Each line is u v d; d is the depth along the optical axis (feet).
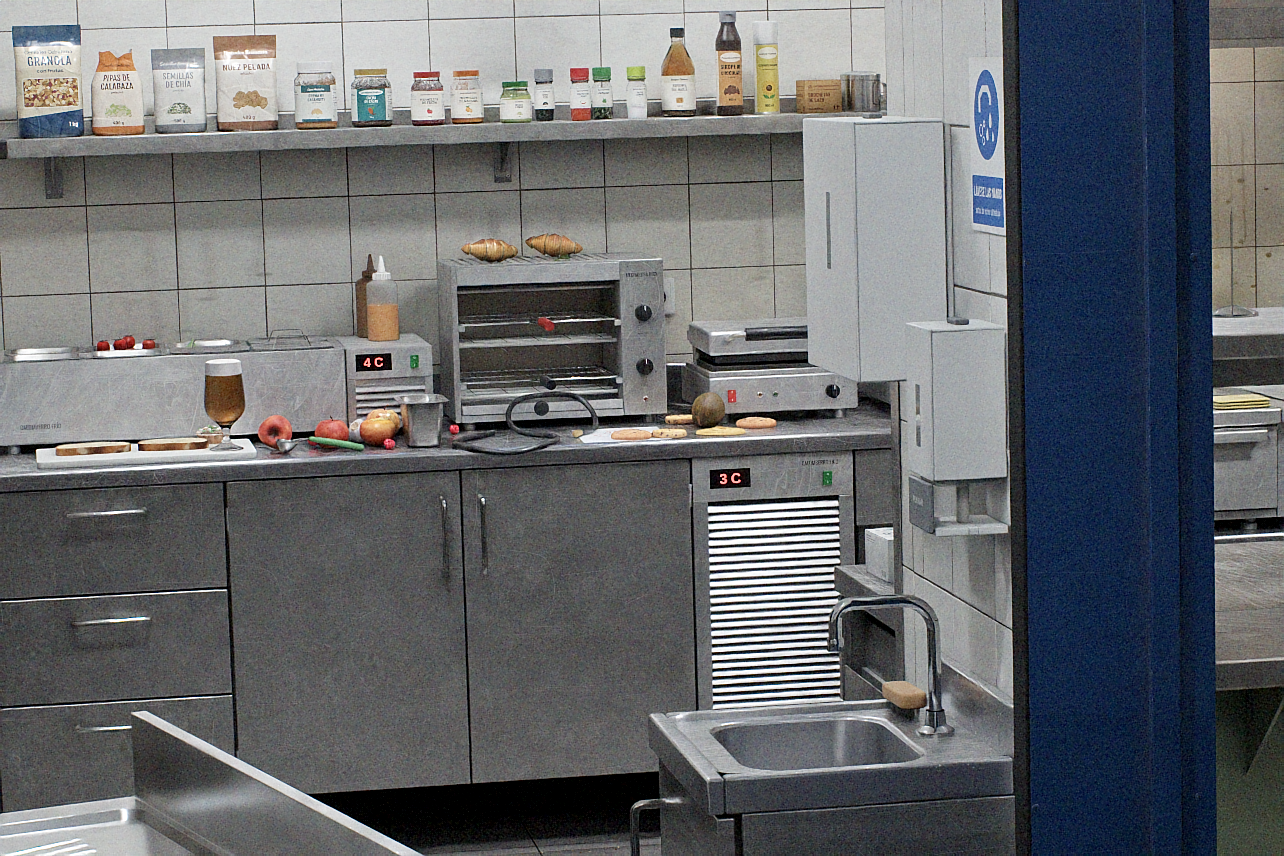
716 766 12.767
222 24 24.387
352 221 24.713
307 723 22.773
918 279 13.378
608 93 24.549
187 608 22.542
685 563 23.116
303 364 23.484
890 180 13.313
